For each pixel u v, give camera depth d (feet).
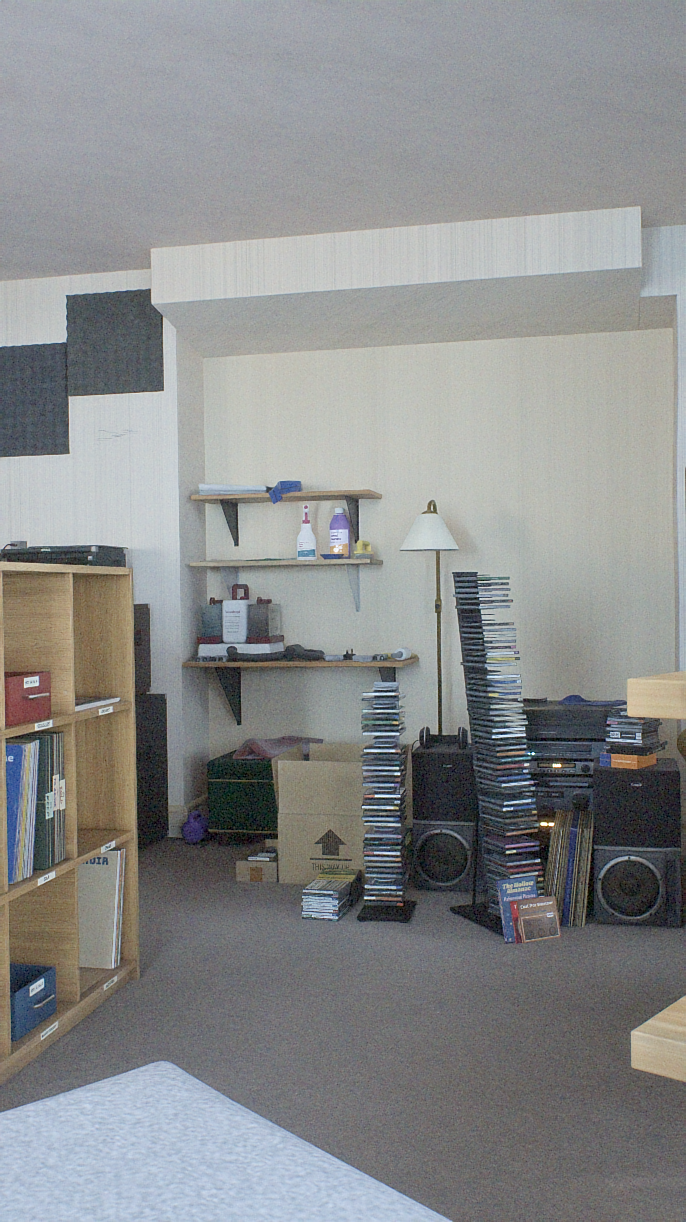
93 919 10.489
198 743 17.641
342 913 12.655
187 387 17.360
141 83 10.859
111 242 15.703
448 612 17.243
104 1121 4.210
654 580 16.571
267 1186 3.729
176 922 12.540
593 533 16.752
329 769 13.977
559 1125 7.641
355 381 17.504
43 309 17.387
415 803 13.688
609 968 10.800
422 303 15.804
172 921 12.581
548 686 16.930
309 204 14.293
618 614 16.691
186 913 12.890
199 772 17.669
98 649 10.681
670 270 15.353
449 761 13.565
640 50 10.344
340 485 17.582
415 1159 7.211
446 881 13.576
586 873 12.136
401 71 10.690
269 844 15.574
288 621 17.799
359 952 11.394
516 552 17.004
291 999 10.098
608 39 10.129
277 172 13.196
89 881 10.557
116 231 15.235
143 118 11.653
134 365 17.028
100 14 9.564
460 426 17.159
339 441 17.574
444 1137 7.497
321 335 17.015
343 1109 7.926
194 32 9.892
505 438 17.013
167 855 15.798
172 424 16.955
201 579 17.854
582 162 13.028
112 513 17.189
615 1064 8.611
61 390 17.286
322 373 17.617
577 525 16.801
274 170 13.132
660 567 16.549
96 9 9.481
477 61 10.511
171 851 16.042
